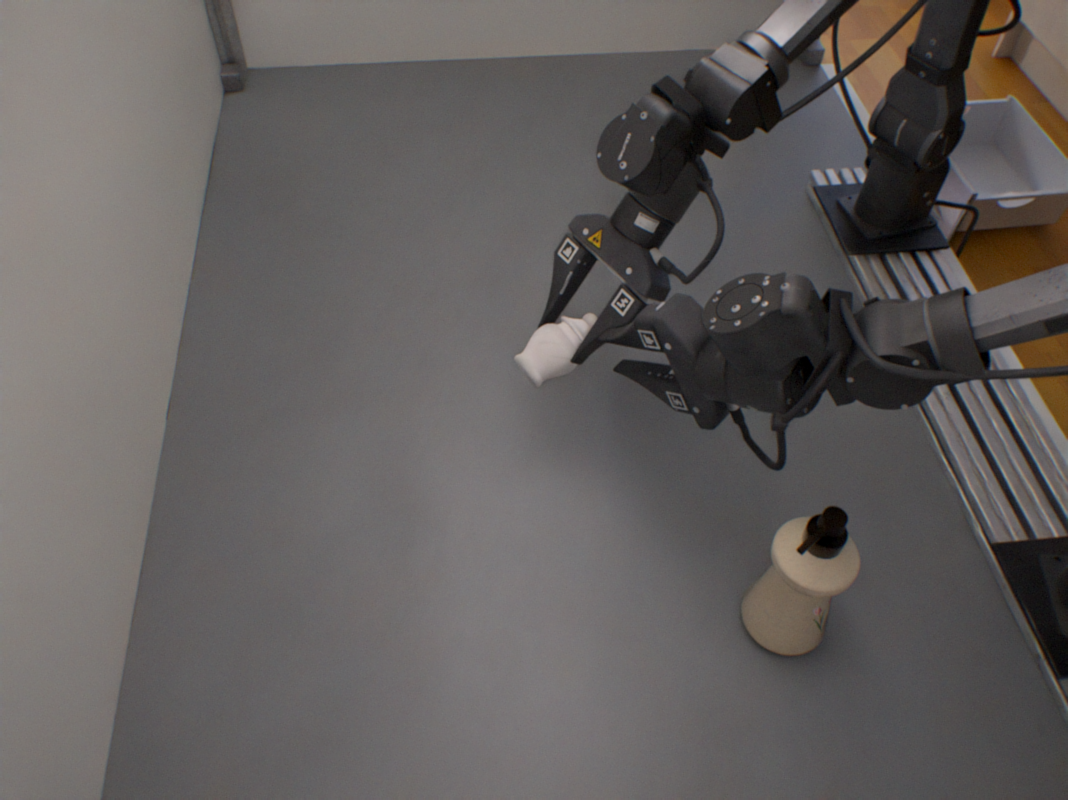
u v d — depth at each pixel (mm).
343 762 719
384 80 1335
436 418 939
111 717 731
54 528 654
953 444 894
